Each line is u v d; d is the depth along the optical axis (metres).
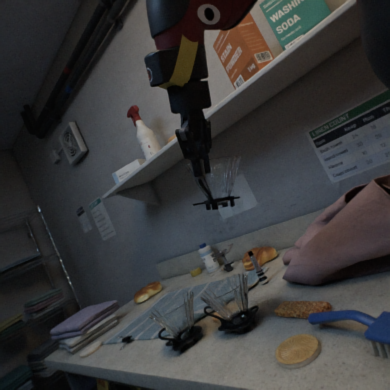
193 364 0.592
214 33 1.127
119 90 1.575
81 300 2.584
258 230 1.185
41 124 2.218
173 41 0.454
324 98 0.929
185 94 0.478
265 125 1.079
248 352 0.542
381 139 0.855
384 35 0.194
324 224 0.838
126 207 1.790
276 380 0.434
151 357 0.718
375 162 0.879
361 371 0.378
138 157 1.603
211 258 1.304
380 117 0.844
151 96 1.428
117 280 2.076
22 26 1.597
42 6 1.537
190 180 1.389
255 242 1.207
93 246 2.194
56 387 2.341
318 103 0.944
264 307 0.697
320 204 1.015
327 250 0.643
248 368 0.494
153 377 0.630
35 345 2.357
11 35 1.620
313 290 0.665
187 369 0.583
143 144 1.286
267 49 0.836
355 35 0.799
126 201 1.775
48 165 2.378
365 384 0.356
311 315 0.515
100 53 1.607
